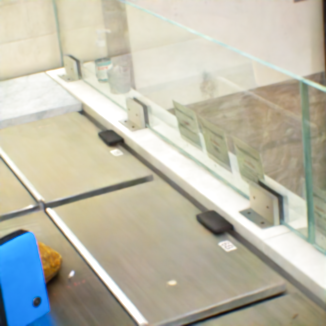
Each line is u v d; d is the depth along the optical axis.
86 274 2.011
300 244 2.004
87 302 1.900
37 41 3.439
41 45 3.450
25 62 3.445
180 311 1.830
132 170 2.528
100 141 2.762
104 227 2.217
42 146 2.774
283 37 3.952
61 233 2.211
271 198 2.075
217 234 2.122
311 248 1.982
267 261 2.050
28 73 3.463
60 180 2.515
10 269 1.781
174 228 2.173
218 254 2.032
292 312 1.785
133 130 2.765
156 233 2.159
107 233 2.185
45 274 1.969
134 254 2.073
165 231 2.163
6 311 1.795
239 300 1.861
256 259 1.994
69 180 2.508
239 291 1.878
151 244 2.110
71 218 2.283
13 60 3.424
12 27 3.384
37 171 2.593
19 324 1.827
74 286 1.967
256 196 2.142
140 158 2.690
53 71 3.459
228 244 2.070
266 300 1.886
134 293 1.914
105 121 2.914
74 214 2.303
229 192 2.292
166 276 1.966
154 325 1.797
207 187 2.334
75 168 2.584
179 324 1.819
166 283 1.938
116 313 1.849
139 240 2.134
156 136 2.709
